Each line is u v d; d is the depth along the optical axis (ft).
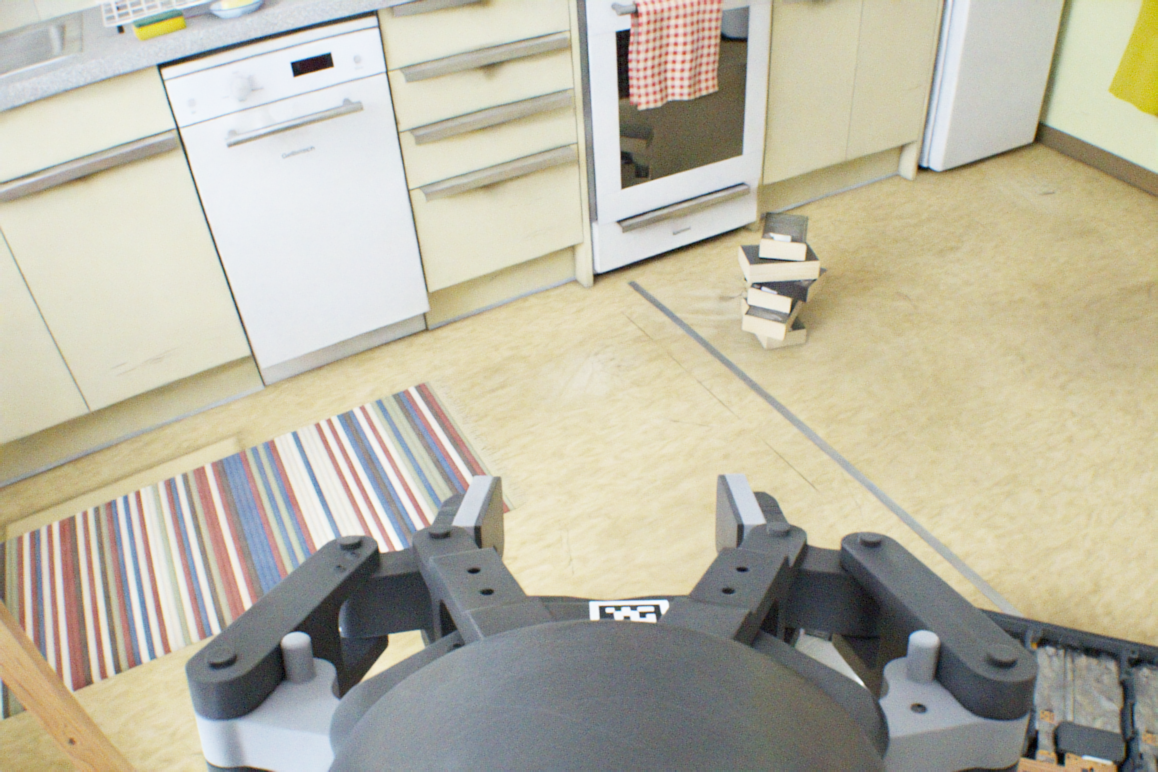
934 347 6.740
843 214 8.574
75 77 4.622
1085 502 5.315
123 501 5.895
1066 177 9.099
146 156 5.219
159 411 6.503
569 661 0.275
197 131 5.266
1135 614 4.592
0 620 2.241
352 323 6.675
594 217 7.375
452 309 7.385
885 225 8.356
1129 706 3.638
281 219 5.904
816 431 6.058
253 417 6.592
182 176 5.414
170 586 5.254
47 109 4.742
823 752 0.253
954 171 9.287
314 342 6.596
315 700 0.431
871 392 6.353
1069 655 3.940
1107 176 9.102
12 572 5.390
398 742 0.261
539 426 6.297
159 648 4.873
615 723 0.240
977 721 0.393
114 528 5.685
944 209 8.576
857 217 8.511
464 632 0.442
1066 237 8.031
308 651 0.447
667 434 6.139
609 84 6.533
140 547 5.533
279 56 5.251
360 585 0.543
